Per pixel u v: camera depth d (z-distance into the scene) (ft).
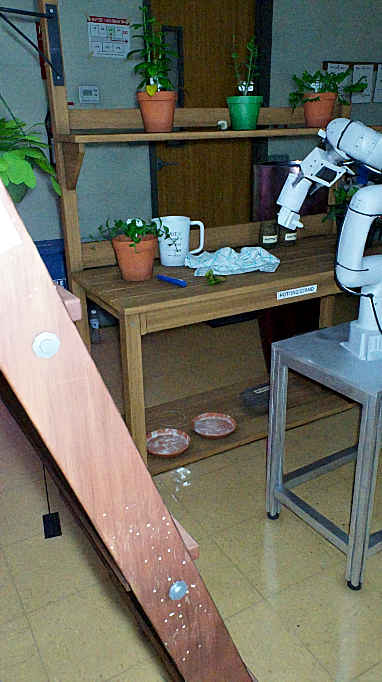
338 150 5.189
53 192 12.031
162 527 1.805
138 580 1.806
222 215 14.768
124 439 1.646
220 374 10.019
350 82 15.029
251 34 13.586
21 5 10.682
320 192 8.098
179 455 6.018
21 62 10.970
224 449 6.204
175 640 1.961
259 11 13.338
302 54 14.030
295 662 4.727
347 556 5.370
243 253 6.068
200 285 5.433
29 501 6.760
